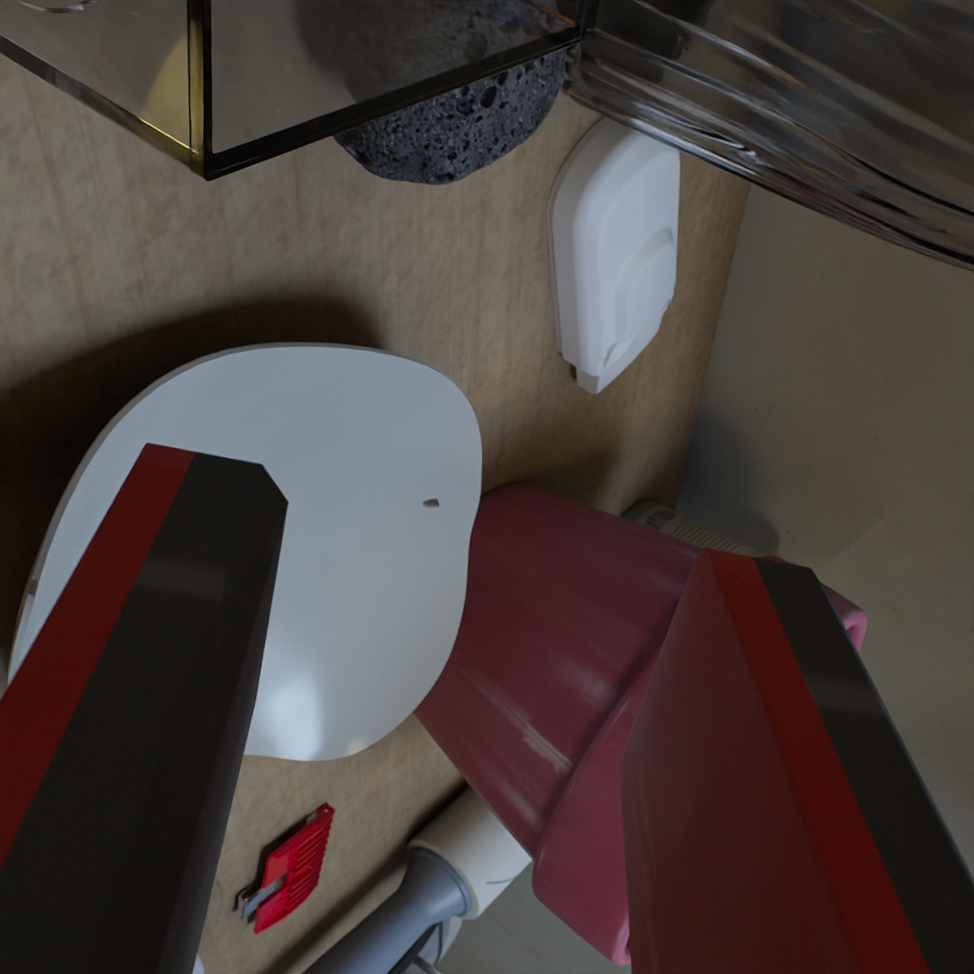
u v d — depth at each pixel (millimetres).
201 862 59
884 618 591
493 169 342
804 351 532
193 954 68
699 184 449
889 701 622
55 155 229
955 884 55
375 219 313
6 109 216
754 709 66
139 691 55
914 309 484
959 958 51
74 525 266
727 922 65
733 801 67
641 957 78
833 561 593
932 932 52
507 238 367
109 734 52
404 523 357
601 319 404
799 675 69
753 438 582
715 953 65
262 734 377
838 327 513
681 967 70
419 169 256
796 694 67
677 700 81
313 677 380
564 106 353
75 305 252
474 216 347
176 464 75
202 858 59
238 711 66
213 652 60
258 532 72
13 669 228
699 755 74
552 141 358
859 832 57
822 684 68
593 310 401
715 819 69
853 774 61
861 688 69
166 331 276
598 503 540
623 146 366
